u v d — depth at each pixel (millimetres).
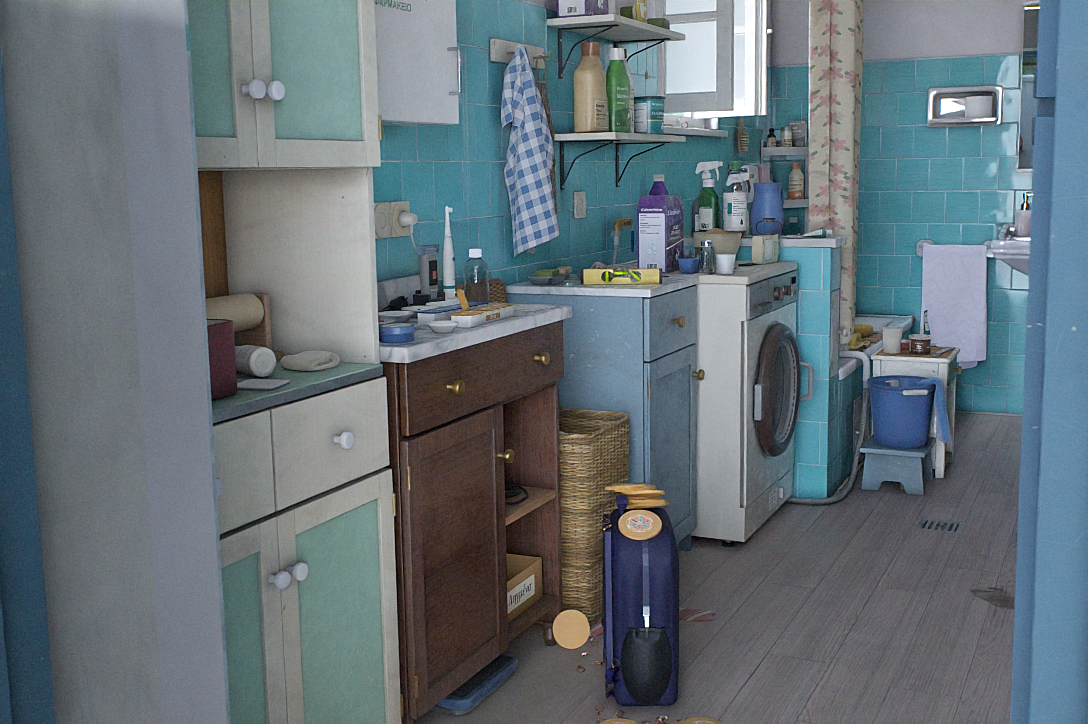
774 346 3804
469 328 2520
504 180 3460
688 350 3609
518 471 3018
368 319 2259
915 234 5786
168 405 1468
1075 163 670
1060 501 699
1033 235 724
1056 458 696
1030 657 759
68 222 1316
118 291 1386
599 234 4104
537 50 3576
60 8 1292
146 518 1443
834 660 2917
